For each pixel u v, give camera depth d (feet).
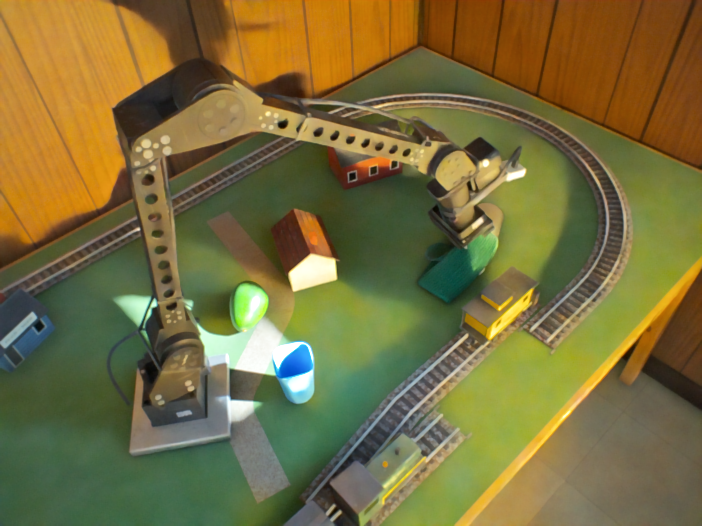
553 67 5.004
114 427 3.224
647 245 3.944
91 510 2.922
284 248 3.765
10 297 3.499
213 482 2.989
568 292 3.676
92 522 2.882
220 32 4.376
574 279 3.753
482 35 5.384
